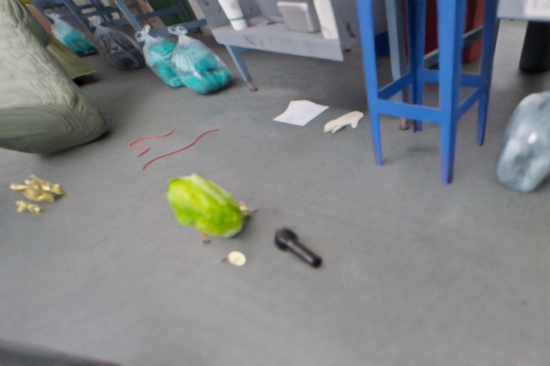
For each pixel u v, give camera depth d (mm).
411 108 615
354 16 639
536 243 577
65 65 1504
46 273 634
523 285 515
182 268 610
